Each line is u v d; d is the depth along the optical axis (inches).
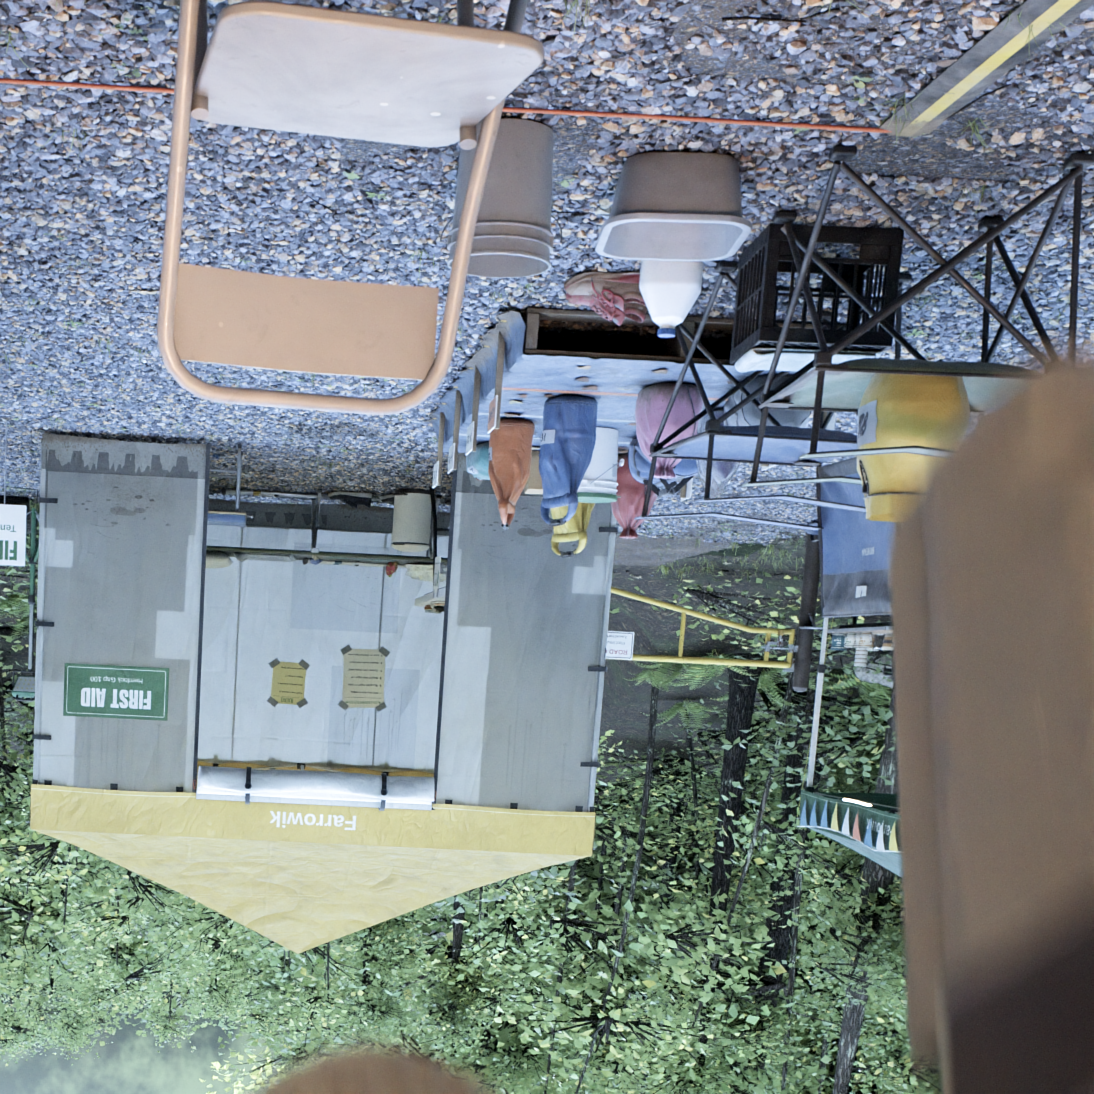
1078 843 2.59
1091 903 2.43
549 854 356.44
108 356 253.75
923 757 3.15
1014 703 2.90
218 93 78.66
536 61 72.50
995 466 3.37
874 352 165.05
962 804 2.89
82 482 342.50
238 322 86.72
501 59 72.47
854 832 418.90
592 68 122.63
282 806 353.38
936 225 159.97
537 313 204.06
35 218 174.18
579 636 348.78
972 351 217.28
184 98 78.38
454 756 352.62
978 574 3.21
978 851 2.79
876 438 148.02
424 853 360.22
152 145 146.70
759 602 659.29
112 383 279.53
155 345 242.69
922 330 207.84
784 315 202.35
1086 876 2.54
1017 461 3.33
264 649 468.42
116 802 352.90
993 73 118.55
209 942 796.78
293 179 155.15
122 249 185.41
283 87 77.39
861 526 194.99
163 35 121.25
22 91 134.32
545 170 136.34
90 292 209.35
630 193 141.94
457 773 353.17
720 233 151.19
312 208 164.40
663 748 1229.74
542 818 354.50
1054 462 3.29
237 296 86.48
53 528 344.04
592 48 118.73
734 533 496.05
